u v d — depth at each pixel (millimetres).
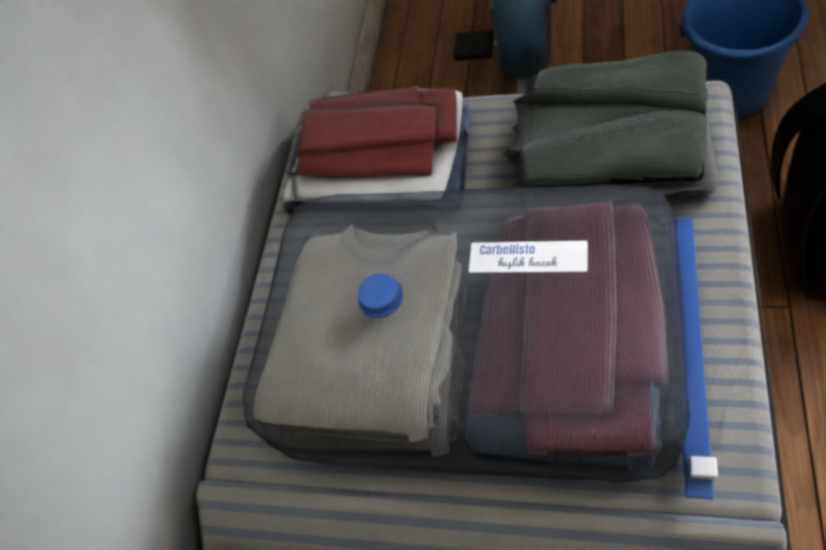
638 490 948
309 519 1044
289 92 1524
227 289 1270
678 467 952
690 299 1021
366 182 1241
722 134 1201
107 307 966
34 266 844
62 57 890
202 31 1198
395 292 964
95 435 941
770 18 1621
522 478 989
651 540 924
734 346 1017
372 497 1023
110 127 974
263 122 1407
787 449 1300
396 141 1237
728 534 901
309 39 1628
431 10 2114
